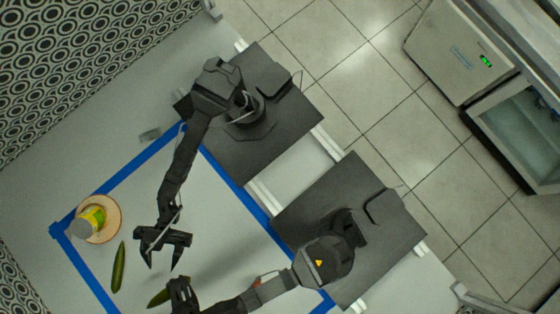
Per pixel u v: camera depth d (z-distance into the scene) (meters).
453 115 2.214
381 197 1.247
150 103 1.408
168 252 1.312
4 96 1.093
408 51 2.219
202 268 1.302
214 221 1.331
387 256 1.265
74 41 1.129
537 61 0.353
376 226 1.275
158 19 1.333
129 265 1.303
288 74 1.323
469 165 2.161
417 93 2.238
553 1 1.371
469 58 1.809
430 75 2.194
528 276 2.047
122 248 1.292
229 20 2.320
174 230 1.026
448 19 1.750
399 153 2.173
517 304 2.020
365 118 2.210
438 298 1.284
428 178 2.147
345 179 1.312
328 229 1.273
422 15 1.979
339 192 1.304
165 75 1.428
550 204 2.120
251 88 1.284
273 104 1.350
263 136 1.329
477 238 2.087
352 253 0.878
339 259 0.851
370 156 2.170
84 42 1.164
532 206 2.118
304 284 0.857
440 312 1.276
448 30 1.802
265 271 1.301
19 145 1.328
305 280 0.858
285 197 1.347
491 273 2.051
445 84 2.127
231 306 0.851
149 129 1.390
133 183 1.354
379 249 1.270
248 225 1.329
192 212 1.337
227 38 1.455
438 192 2.133
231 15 2.326
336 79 2.252
